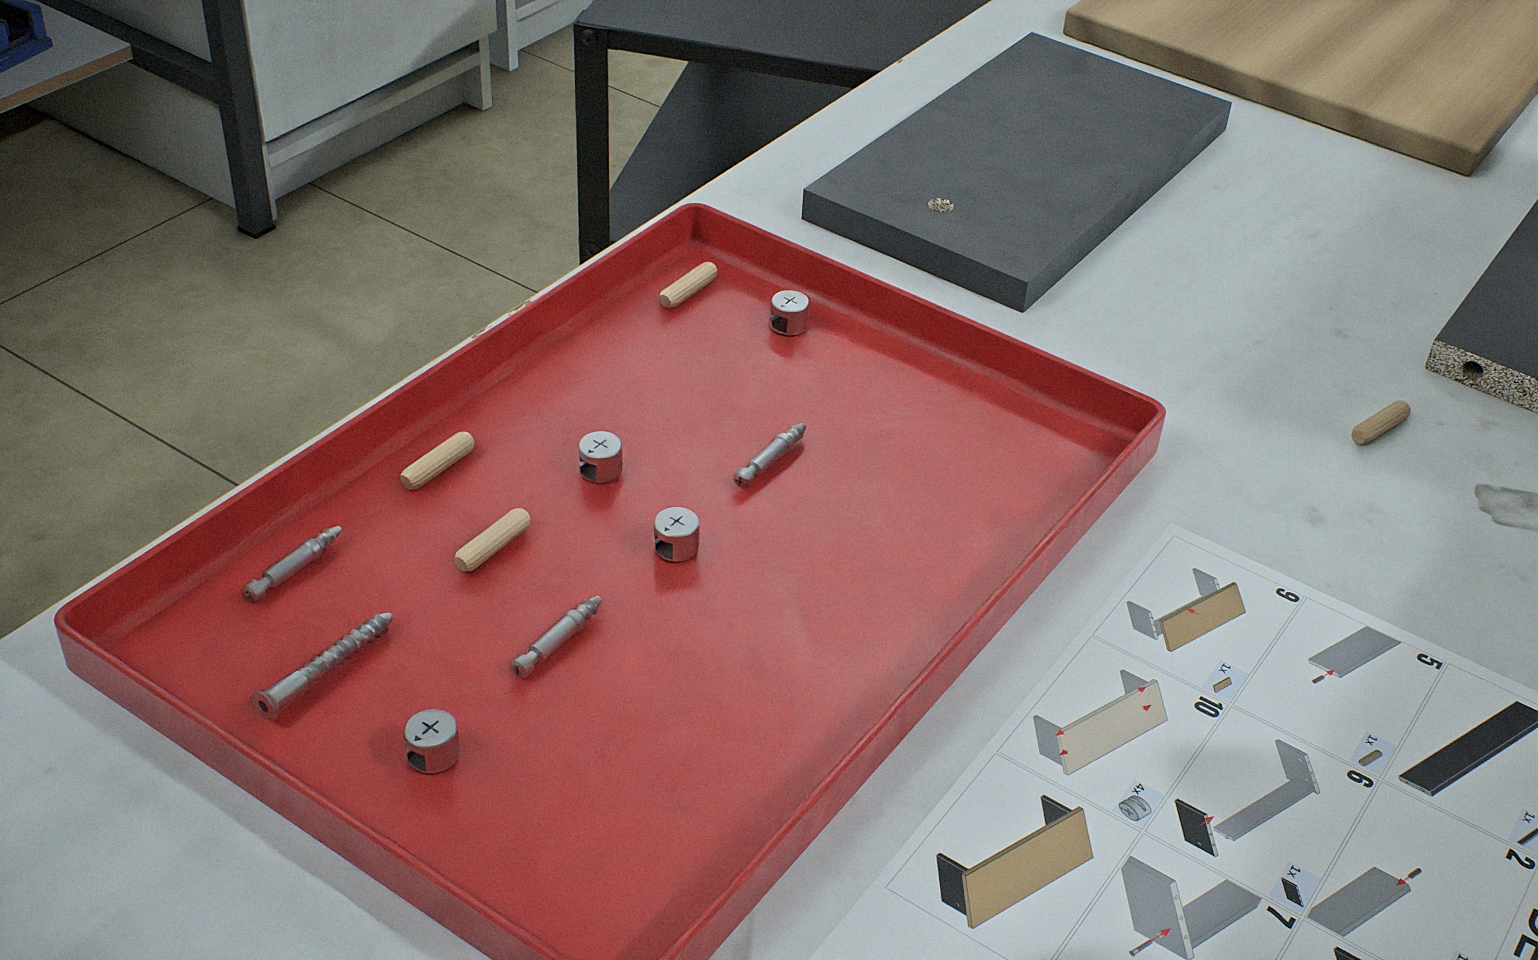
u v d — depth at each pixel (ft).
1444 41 3.005
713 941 1.524
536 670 1.782
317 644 1.787
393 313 6.707
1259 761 1.771
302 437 6.105
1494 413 2.265
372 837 1.533
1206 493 2.096
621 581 1.891
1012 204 2.482
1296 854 1.683
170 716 1.647
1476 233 2.613
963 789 1.714
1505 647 1.929
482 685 1.761
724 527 1.971
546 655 1.779
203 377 6.320
